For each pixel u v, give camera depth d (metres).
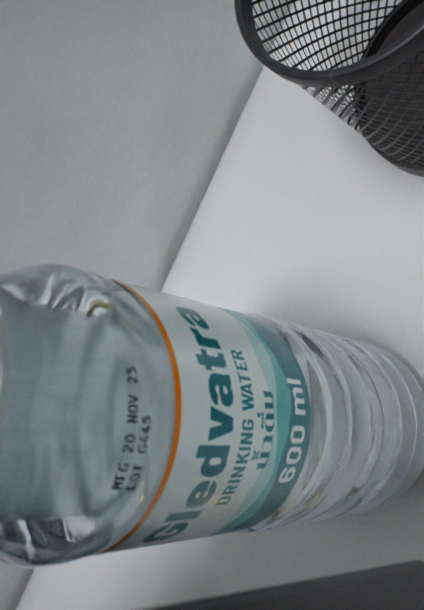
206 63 0.323
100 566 0.355
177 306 0.164
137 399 0.133
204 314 0.171
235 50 0.332
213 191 0.348
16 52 0.258
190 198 0.354
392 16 0.291
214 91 0.334
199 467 0.150
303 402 0.184
